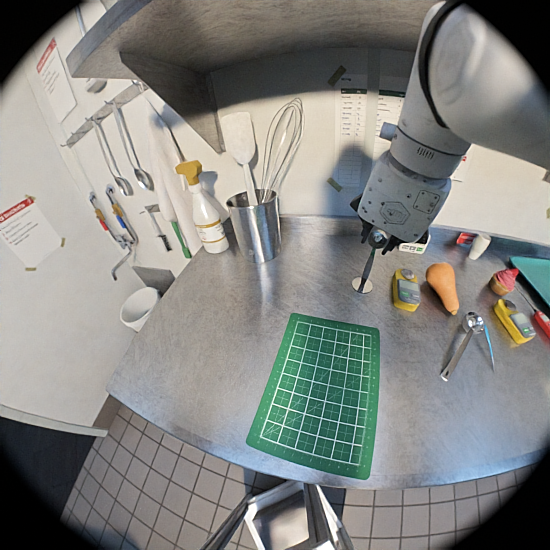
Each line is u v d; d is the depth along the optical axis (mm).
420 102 85
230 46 197
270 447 180
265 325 332
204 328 340
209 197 538
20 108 249
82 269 711
